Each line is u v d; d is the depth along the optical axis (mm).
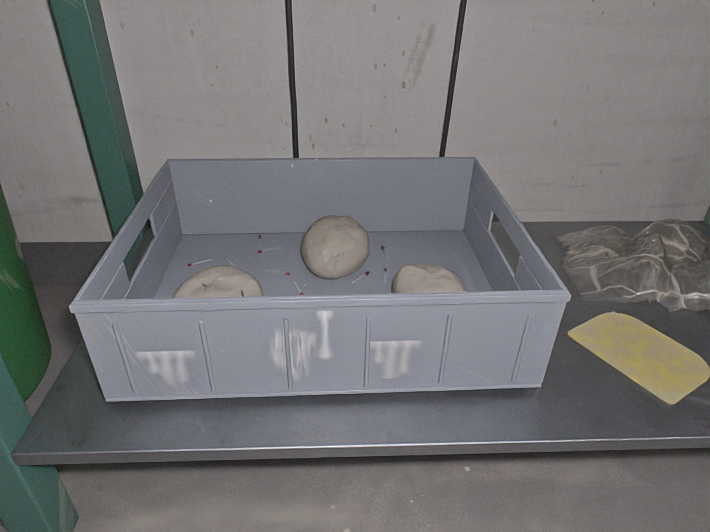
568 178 820
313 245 594
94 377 496
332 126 759
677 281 651
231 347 432
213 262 647
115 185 680
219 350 434
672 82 744
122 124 657
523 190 829
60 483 500
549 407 473
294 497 561
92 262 867
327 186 677
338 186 678
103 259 452
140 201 549
